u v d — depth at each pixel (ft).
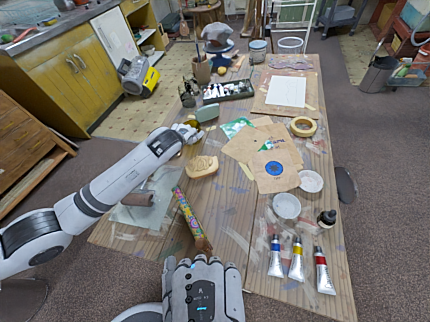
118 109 7.599
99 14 6.363
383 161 4.901
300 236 1.726
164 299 0.666
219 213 1.941
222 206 1.985
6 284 3.253
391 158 4.934
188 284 0.637
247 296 3.430
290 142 2.432
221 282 0.641
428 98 6.188
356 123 5.827
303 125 2.610
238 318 0.543
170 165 2.401
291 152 2.327
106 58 6.786
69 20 5.454
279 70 3.532
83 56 5.994
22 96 5.584
